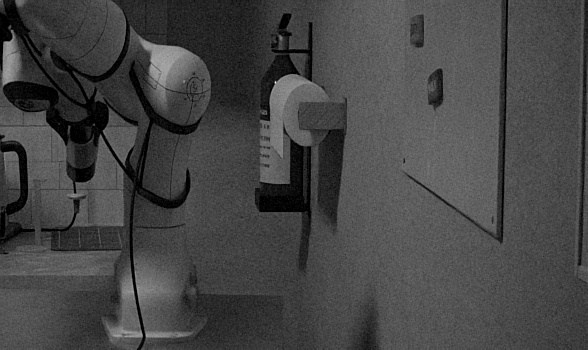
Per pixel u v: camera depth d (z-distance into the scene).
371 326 2.405
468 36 1.659
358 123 2.552
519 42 1.459
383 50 2.288
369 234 2.429
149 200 2.270
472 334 1.669
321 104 2.704
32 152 3.427
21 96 2.530
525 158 1.438
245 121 3.480
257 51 3.466
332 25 2.895
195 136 3.470
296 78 2.861
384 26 2.278
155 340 2.199
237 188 3.493
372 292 2.396
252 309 2.450
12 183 3.429
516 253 1.472
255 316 2.398
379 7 2.325
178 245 2.299
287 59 3.237
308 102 2.702
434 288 1.889
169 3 3.432
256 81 3.473
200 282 3.506
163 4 3.426
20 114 3.414
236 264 3.512
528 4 1.423
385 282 2.269
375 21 2.365
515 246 1.476
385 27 2.269
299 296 3.490
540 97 1.382
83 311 2.408
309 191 3.268
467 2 1.663
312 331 3.226
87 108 2.612
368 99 2.440
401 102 2.131
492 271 1.574
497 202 1.527
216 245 3.502
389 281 2.232
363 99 2.494
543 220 1.372
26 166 3.244
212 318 2.378
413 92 1.998
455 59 1.729
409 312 2.065
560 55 1.313
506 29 1.512
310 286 3.266
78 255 3.076
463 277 1.718
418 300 1.998
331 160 2.911
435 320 1.881
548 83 1.354
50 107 2.569
